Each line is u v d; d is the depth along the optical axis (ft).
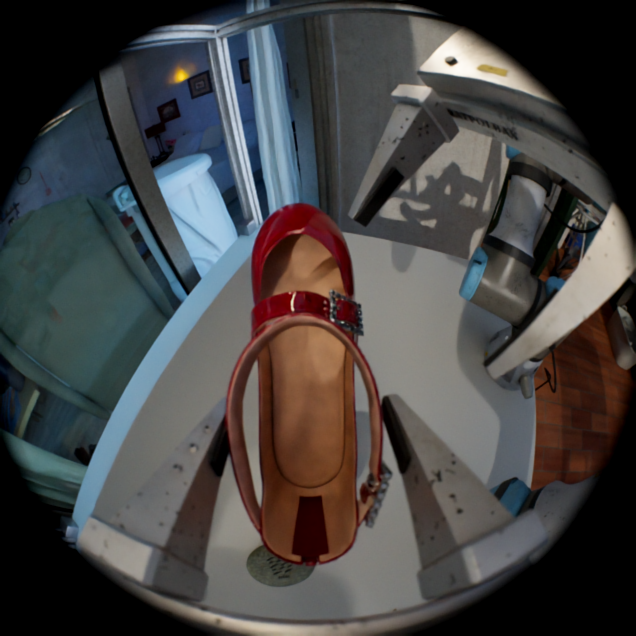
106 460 1.029
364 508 0.228
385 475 0.222
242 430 0.282
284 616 0.525
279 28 4.488
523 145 0.169
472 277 0.976
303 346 0.551
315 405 0.506
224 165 6.611
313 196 4.112
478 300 1.020
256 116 2.955
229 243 4.010
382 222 4.238
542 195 0.669
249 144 7.610
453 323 1.492
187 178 2.718
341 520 0.254
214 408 0.274
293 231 0.539
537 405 2.952
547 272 4.947
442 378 1.272
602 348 3.164
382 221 4.221
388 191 0.325
